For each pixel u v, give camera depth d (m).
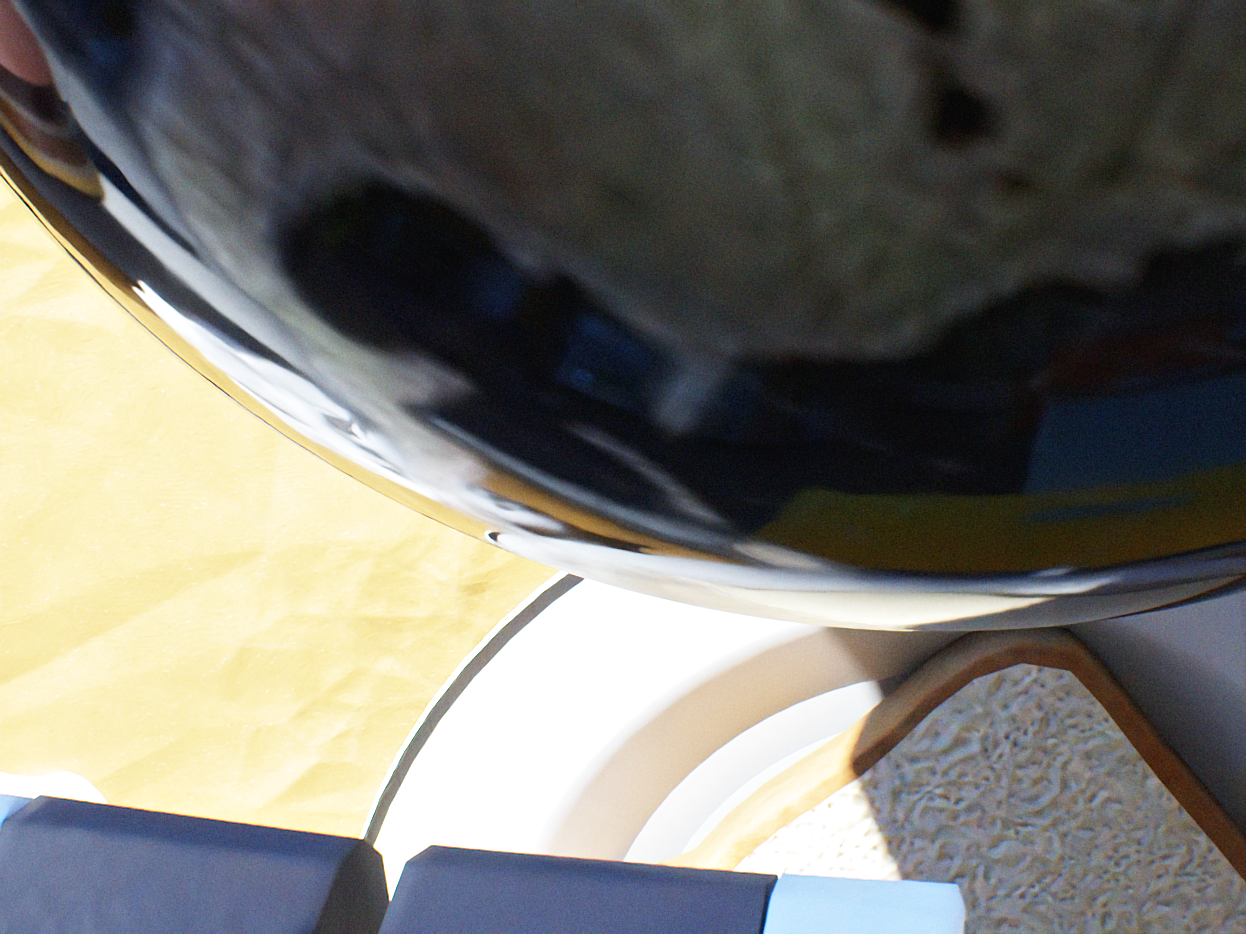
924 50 0.131
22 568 0.400
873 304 0.144
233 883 0.063
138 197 0.164
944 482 0.159
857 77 0.133
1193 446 0.156
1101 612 0.188
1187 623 0.378
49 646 0.404
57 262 0.386
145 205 0.164
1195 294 0.143
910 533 0.166
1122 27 0.129
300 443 0.193
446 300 0.154
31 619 0.403
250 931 0.061
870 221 0.140
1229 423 0.154
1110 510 0.163
